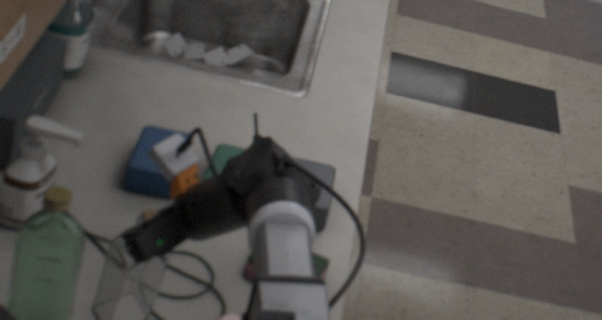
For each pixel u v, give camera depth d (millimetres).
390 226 3279
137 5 2213
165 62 1962
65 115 1758
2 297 1398
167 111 1843
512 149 3837
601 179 3826
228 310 1486
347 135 1927
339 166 1841
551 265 3328
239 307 1496
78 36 1814
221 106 1898
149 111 1829
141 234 1142
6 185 1484
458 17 4620
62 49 1761
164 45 2316
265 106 1935
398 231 3268
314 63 2101
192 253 1557
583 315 3166
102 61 1918
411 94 3972
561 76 4412
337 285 1587
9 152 1591
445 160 3663
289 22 2351
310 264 976
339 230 1696
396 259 3155
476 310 3059
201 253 1568
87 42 1852
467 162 3689
